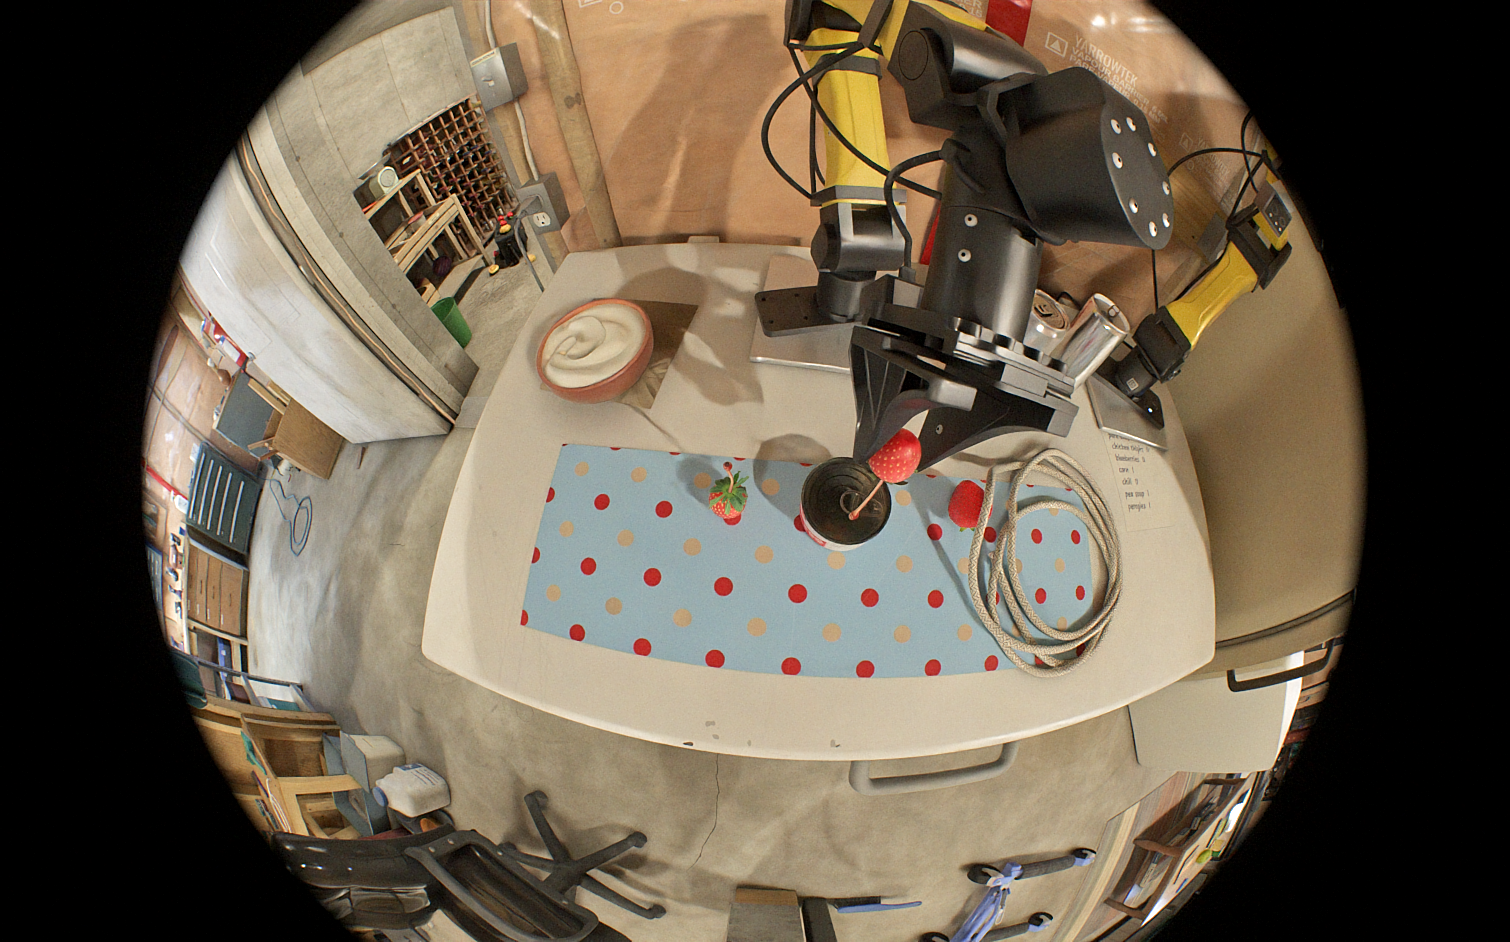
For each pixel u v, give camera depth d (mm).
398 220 1318
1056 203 85
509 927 202
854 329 207
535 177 439
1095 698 249
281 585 1017
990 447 367
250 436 938
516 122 360
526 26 189
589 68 297
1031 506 330
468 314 1720
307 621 967
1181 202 221
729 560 327
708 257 491
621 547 332
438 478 1306
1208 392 361
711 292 459
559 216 511
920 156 136
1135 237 64
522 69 256
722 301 451
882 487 315
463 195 1599
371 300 798
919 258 583
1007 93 74
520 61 241
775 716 274
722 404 390
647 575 322
